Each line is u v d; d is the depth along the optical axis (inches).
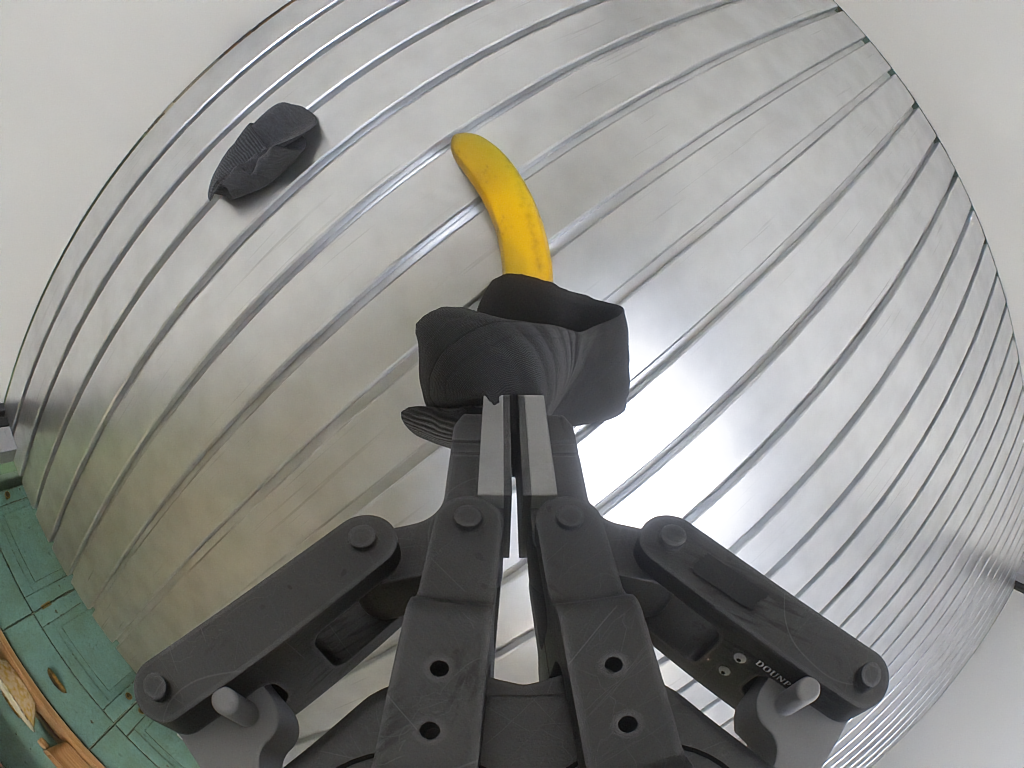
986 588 12.54
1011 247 9.73
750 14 10.85
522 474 3.33
